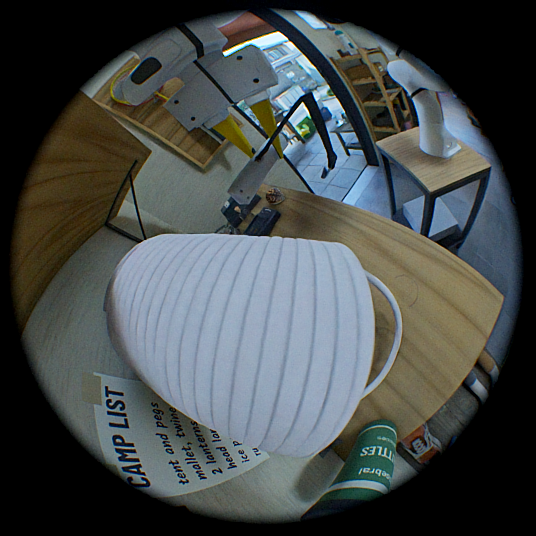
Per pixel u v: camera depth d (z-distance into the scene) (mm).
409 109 588
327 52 347
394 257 239
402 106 623
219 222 806
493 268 270
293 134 2231
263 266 90
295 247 110
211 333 69
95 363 88
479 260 384
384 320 216
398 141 409
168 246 110
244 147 195
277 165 782
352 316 67
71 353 66
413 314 183
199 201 698
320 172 1736
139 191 522
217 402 59
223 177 692
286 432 51
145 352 72
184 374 64
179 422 108
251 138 638
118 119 275
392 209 819
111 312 83
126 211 439
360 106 713
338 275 84
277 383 58
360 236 303
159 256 100
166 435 82
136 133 371
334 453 139
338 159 1607
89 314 124
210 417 61
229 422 58
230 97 108
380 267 253
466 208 489
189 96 98
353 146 1313
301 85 4104
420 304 179
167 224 659
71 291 113
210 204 733
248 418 57
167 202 620
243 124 560
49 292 72
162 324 73
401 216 805
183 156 547
